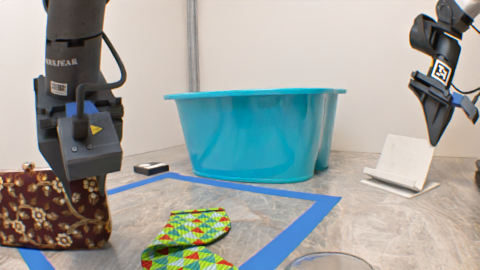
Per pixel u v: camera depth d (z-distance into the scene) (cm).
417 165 45.9
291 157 55.9
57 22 19.8
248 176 58.9
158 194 53.5
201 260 29.2
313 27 86.6
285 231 36.3
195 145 63.8
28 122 64.5
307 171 58.1
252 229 37.6
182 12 108.8
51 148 22.8
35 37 63.1
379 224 35.1
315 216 40.3
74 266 26.8
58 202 28.9
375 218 37.1
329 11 82.7
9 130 59.3
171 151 99.5
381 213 38.5
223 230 36.1
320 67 87.4
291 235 35.1
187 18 110.8
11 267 22.6
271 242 33.6
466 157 63.0
